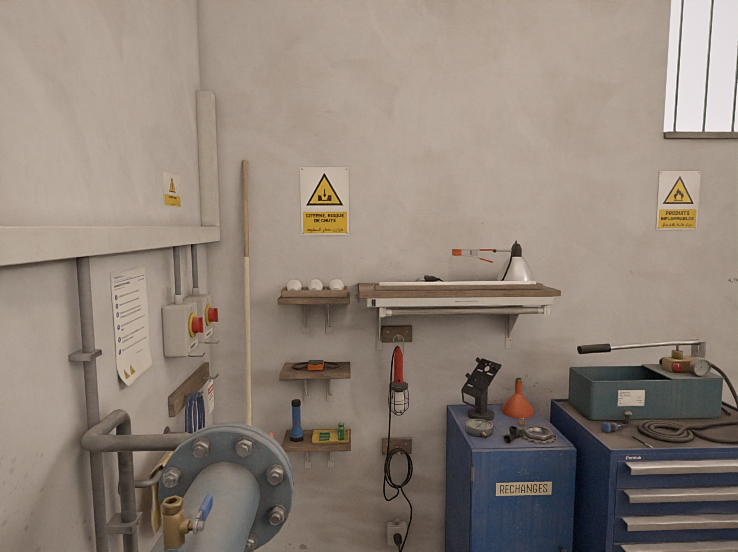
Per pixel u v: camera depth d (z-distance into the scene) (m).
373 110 1.975
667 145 2.037
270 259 2.024
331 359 2.080
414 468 2.148
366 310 2.063
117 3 1.242
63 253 0.894
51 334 0.954
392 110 1.978
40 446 0.917
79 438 1.049
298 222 2.012
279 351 2.067
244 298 1.975
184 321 1.517
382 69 1.959
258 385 2.080
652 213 2.066
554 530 1.727
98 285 1.135
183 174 1.730
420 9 1.940
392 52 1.953
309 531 2.160
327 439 1.986
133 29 1.334
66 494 1.000
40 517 0.915
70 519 1.013
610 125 2.019
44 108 0.938
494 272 2.067
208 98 1.878
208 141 1.895
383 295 1.755
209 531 0.620
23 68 0.878
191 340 1.571
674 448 1.543
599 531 1.609
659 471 1.511
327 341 2.071
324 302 1.881
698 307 2.119
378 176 2.004
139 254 1.359
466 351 2.100
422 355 2.094
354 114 1.974
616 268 2.086
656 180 2.052
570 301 2.094
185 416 1.625
